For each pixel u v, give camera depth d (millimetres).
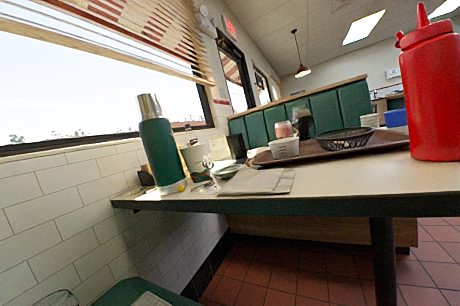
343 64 5045
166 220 746
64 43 480
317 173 308
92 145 536
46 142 464
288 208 242
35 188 401
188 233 851
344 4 2500
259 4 2161
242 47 2331
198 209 336
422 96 216
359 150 328
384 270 439
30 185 394
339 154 362
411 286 624
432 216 164
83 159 507
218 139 831
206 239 968
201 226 949
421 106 221
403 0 2673
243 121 1370
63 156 464
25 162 392
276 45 3472
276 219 1003
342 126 1030
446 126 204
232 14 2186
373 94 4864
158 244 689
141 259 615
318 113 1086
